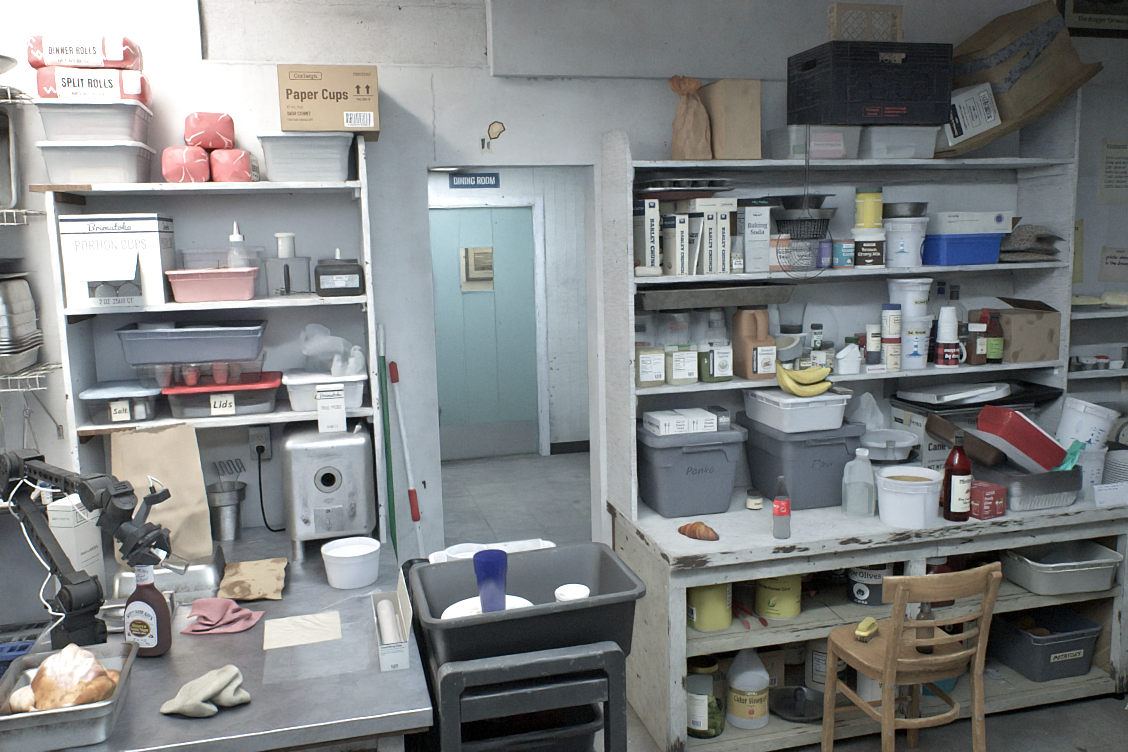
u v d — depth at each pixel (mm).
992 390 3715
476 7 3413
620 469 3543
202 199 3219
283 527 3391
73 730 1923
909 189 3891
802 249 3422
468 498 6666
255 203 3263
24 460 2423
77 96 2822
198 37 3160
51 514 2645
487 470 7443
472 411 7754
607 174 3481
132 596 2348
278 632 2483
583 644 2187
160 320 3236
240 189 2967
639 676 3508
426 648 2348
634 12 3462
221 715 2058
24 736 1899
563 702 2128
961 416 3703
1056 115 3780
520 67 3386
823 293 3856
